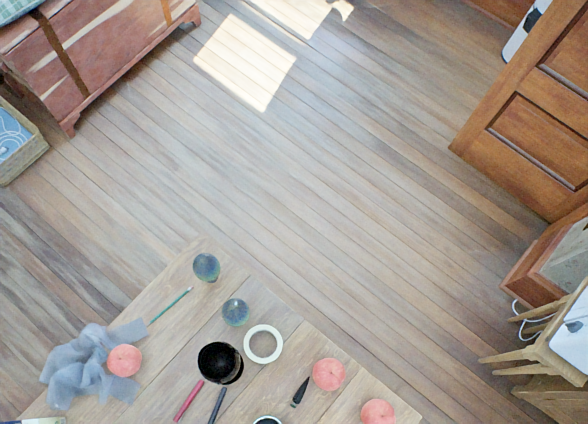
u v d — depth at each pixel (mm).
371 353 1684
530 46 1330
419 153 1913
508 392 1635
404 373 1658
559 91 1370
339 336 1699
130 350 869
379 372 1660
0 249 1811
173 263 989
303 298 1741
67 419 899
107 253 1801
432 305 1728
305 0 2150
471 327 1703
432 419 1611
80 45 1676
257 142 1937
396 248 1795
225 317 847
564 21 1214
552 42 1277
